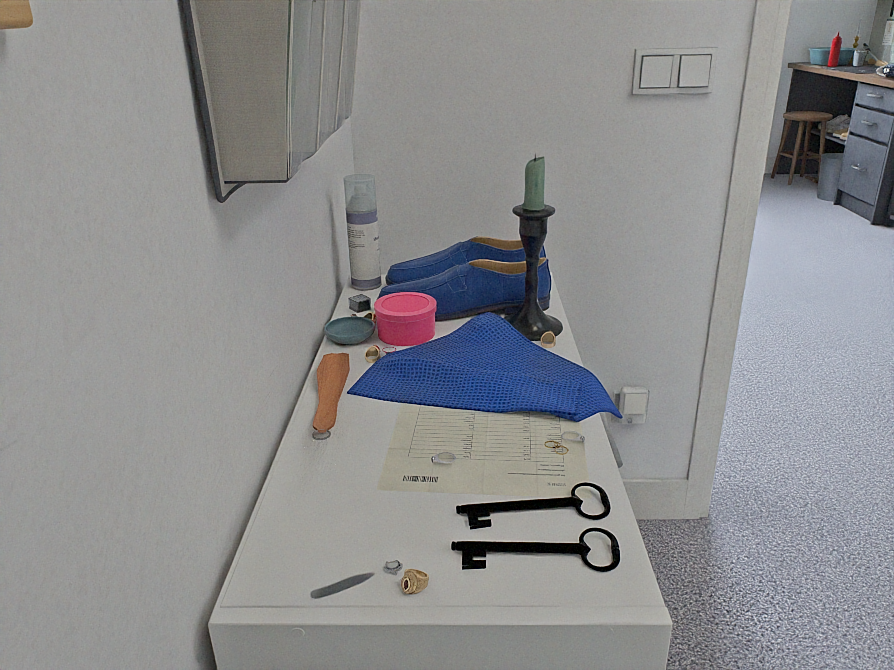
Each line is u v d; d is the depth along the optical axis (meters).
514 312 1.105
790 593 1.567
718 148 1.430
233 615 0.571
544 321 1.039
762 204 4.505
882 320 2.867
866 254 3.598
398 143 1.437
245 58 0.580
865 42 4.924
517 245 1.234
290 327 0.906
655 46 1.354
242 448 0.704
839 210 4.343
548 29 1.345
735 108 1.397
